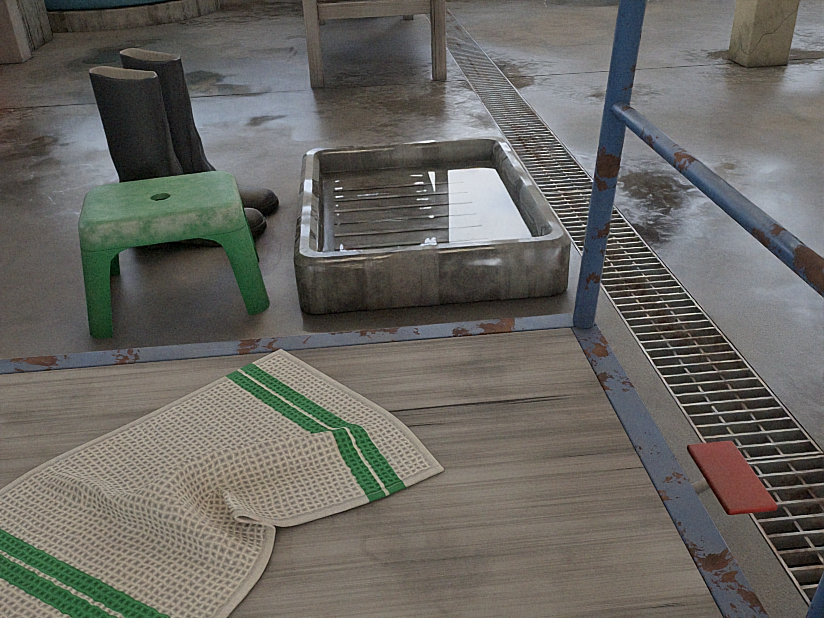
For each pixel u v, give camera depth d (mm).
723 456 807
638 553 663
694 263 1527
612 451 777
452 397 866
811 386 1166
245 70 3156
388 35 3680
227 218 1347
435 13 2768
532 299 1428
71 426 848
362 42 3560
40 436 835
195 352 968
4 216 1884
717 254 1557
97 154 2277
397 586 643
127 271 1596
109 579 657
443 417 836
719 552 660
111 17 4077
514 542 679
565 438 798
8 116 2684
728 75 2782
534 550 670
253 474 759
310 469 766
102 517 720
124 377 926
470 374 904
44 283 1563
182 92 1708
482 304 1420
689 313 1364
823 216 1696
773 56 2854
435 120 2441
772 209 1740
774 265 1507
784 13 2781
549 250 1385
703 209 1755
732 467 792
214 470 744
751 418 1118
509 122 2402
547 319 1003
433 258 1372
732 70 2842
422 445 792
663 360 1249
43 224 1831
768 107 2421
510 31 3647
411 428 822
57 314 1450
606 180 884
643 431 802
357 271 1371
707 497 975
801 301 1384
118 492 736
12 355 1331
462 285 1404
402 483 744
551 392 867
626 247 1624
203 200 1380
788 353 1244
